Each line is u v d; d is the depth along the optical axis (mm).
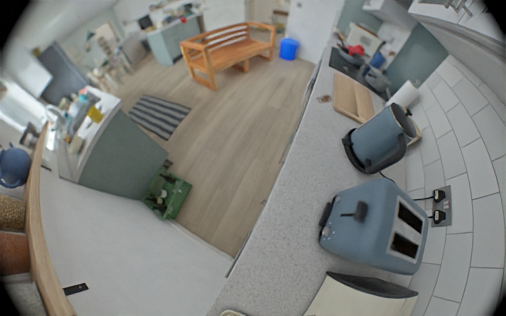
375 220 155
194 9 1505
